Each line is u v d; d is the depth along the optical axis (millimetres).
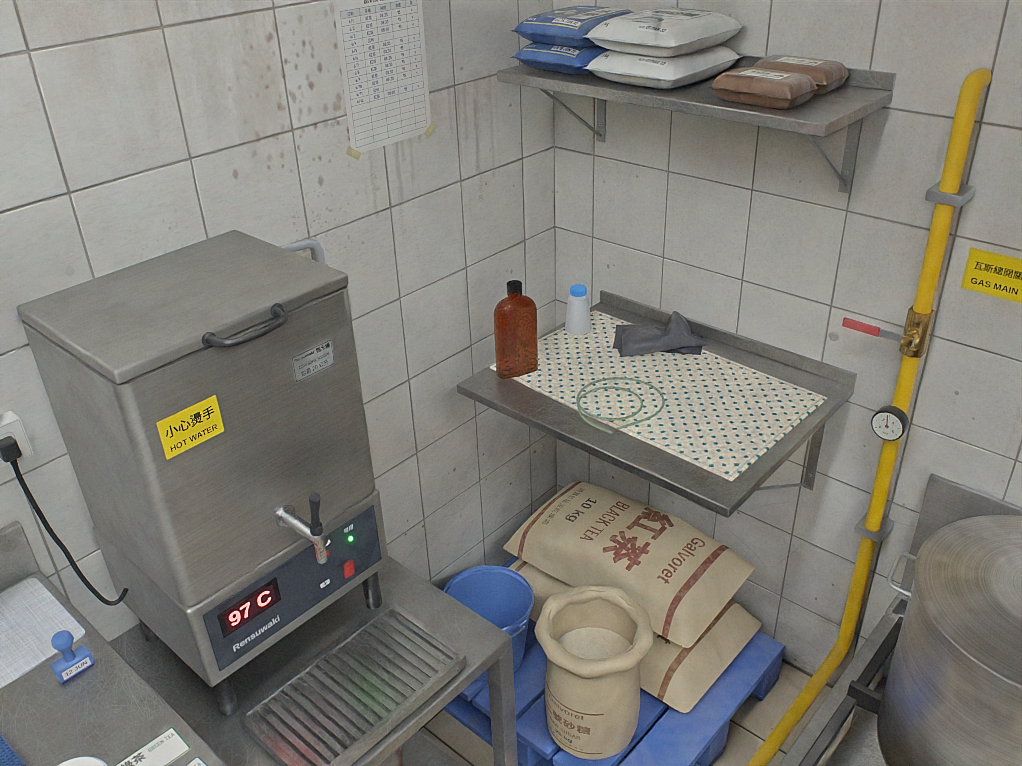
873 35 1531
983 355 1631
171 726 1174
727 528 2251
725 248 1915
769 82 1439
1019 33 1381
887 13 1501
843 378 1839
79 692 1227
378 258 1812
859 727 1805
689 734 1971
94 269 1369
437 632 1571
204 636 1341
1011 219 1502
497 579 2182
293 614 1470
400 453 2063
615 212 2078
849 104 1470
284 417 1321
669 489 1589
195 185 1454
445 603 1672
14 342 1312
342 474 1454
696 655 2028
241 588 1367
